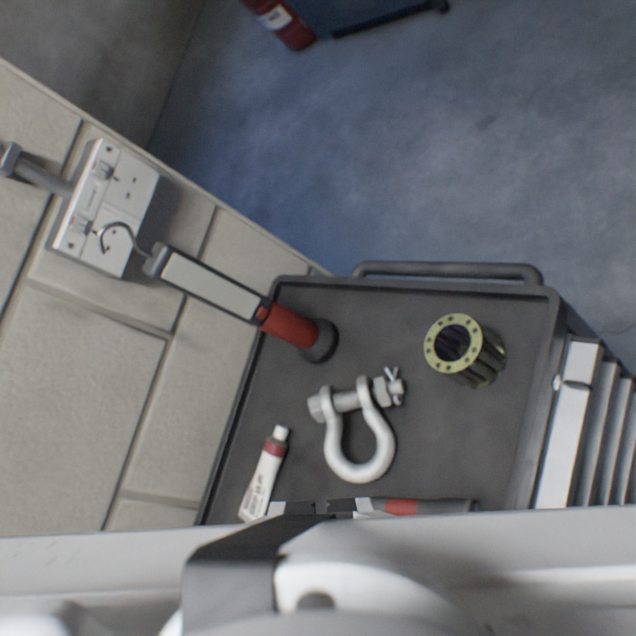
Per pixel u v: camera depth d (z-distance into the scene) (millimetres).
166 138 3542
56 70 3229
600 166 1776
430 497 686
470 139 2116
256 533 111
